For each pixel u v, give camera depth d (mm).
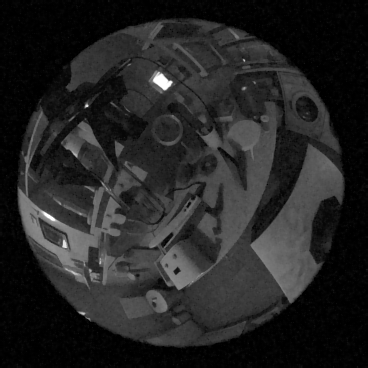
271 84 378
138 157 402
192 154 442
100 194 193
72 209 160
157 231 430
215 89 471
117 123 173
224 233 233
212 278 666
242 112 302
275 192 636
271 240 152
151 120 369
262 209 690
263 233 181
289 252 85
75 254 249
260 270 402
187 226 328
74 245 253
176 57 225
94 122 52
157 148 439
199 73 341
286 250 97
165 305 397
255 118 243
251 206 211
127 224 473
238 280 483
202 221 300
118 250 479
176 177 490
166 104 341
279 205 450
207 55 268
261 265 428
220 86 480
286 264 71
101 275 208
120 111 156
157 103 346
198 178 391
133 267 620
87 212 204
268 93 445
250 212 207
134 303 409
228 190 281
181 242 258
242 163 277
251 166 249
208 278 692
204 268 174
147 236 588
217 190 310
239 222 218
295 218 116
